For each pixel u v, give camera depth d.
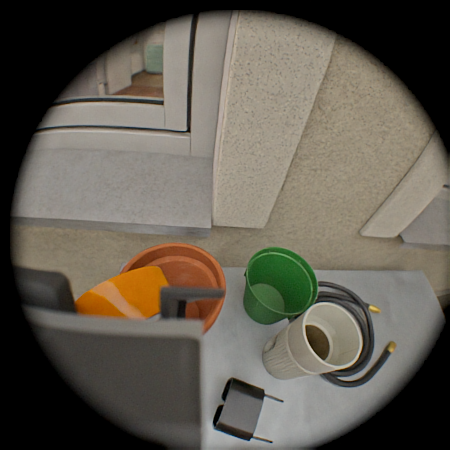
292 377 0.291
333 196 0.401
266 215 0.406
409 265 0.676
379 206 0.430
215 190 0.359
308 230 0.480
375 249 0.569
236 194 0.360
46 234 0.428
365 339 0.393
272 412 0.296
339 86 0.245
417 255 0.624
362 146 0.316
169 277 0.357
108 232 0.440
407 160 0.337
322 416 0.297
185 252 0.329
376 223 0.448
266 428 0.278
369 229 0.464
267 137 0.283
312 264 0.607
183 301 0.103
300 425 0.285
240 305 0.414
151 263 0.321
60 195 0.369
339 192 0.393
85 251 0.489
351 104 0.264
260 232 0.474
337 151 0.323
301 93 0.238
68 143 0.451
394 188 0.390
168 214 0.388
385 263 0.644
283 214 0.432
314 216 0.443
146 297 0.125
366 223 0.468
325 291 0.460
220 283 0.288
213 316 0.253
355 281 0.506
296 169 0.348
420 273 0.569
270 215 0.432
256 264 0.389
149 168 0.461
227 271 0.463
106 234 0.445
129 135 0.460
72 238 0.446
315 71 0.218
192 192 0.436
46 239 0.442
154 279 0.138
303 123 0.269
